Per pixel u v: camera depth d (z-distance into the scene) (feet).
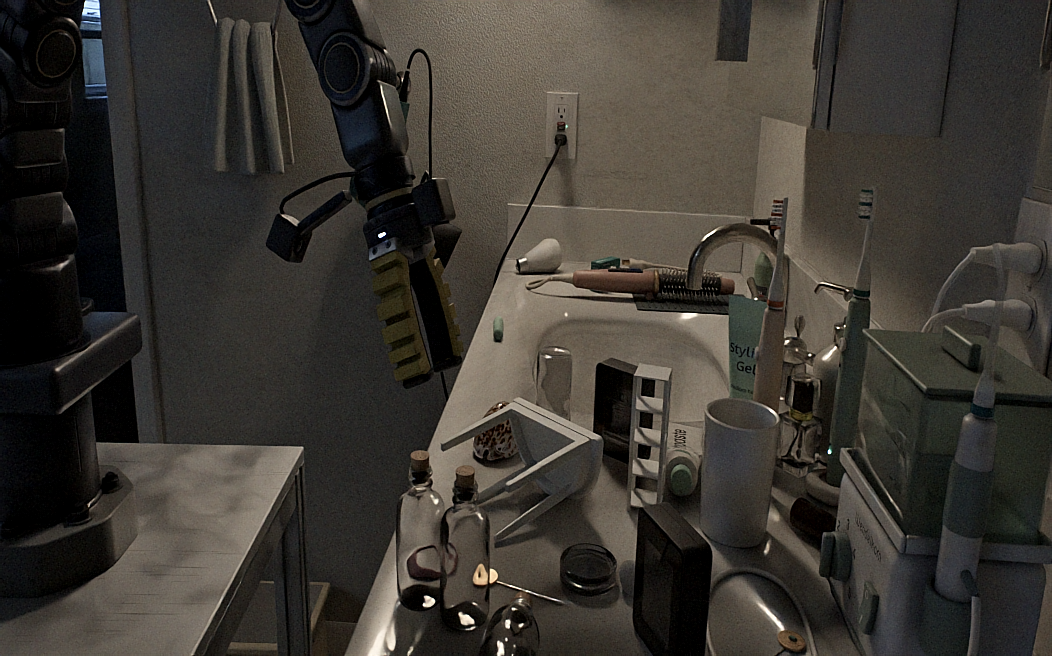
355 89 1.783
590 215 5.519
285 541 3.469
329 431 6.078
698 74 5.333
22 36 2.156
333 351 5.931
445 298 1.958
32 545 2.423
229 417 6.103
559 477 2.512
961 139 2.549
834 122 2.707
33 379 2.362
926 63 2.647
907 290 2.917
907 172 2.956
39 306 2.401
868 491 1.839
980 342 1.886
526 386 3.413
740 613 2.039
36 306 2.394
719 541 2.328
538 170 5.540
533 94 5.426
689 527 1.806
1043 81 2.109
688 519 2.456
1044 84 2.104
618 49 5.328
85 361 2.531
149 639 2.306
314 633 5.983
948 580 1.581
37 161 2.352
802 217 4.307
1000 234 2.293
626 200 5.550
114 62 5.498
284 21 5.417
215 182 5.697
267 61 5.199
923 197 2.812
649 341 4.501
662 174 5.495
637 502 2.493
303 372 5.983
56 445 2.501
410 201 1.841
